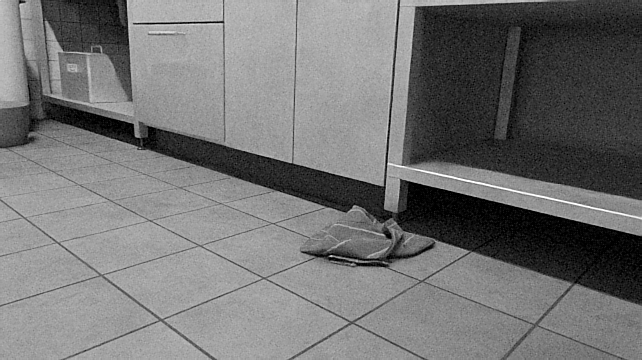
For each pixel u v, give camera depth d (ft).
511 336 2.306
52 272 2.754
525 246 3.447
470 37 4.100
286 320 2.362
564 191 2.943
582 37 4.381
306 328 2.300
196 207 3.991
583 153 4.244
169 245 3.200
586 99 4.439
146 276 2.754
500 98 4.765
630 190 3.035
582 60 4.410
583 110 4.470
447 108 4.052
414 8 3.178
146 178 4.807
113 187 4.455
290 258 3.077
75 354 2.035
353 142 3.696
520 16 3.531
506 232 3.714
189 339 2.174
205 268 2.886
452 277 2.906
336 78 3.709
